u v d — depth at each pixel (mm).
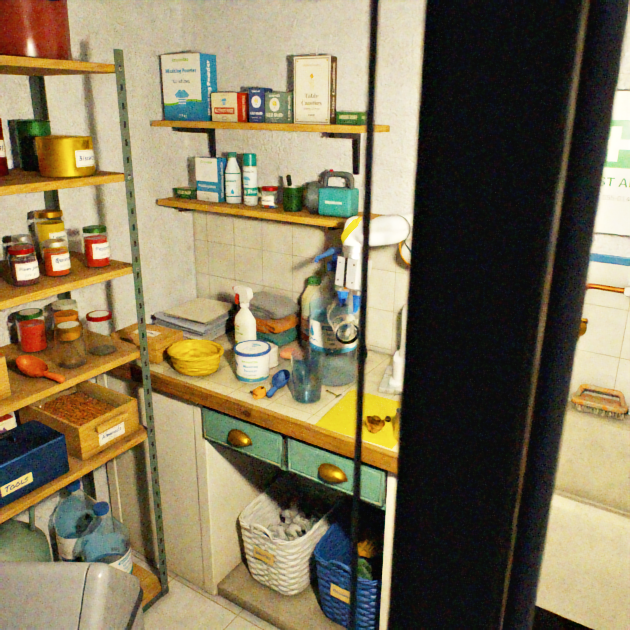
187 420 2078
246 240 2475
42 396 1655
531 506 309
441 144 262
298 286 2390
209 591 2267
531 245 253
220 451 2126
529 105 238
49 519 2261
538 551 316
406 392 305
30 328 1882
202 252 2630
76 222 2135
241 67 2280
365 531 2273
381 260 2154
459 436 295
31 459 1688
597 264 1765
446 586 324
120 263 1883
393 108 1994
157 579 2272
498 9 235
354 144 2072
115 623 1300
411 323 293
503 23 236
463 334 280
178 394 2004
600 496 1819
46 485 1742
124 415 1958
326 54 2074
